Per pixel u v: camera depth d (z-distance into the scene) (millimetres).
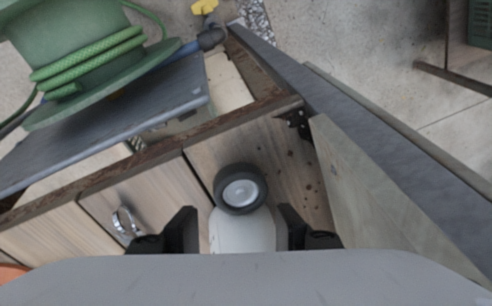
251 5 979
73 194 321
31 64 413
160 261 58
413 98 1328
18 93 990
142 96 448
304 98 313
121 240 332
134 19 933
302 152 328
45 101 658
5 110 1014
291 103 291
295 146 321
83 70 401
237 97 942
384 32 1115
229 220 311
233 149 309
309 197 373
